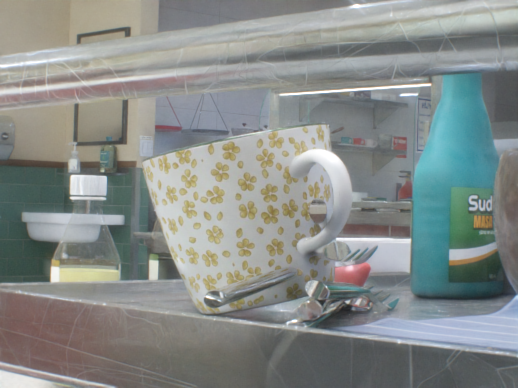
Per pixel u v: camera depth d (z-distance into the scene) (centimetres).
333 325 58.9
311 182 60.7
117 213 636.1
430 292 79.1
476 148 80.2
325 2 820.7
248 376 46.8
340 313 66.1
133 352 52.0
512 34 33.1
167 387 50.3
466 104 80.8
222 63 41.8
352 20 37.6
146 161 62.0
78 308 55.0
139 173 627.2
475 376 39.0
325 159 58.0
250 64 40.9
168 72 44.0
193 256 61.0
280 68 40.1
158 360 50.7
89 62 47.4
